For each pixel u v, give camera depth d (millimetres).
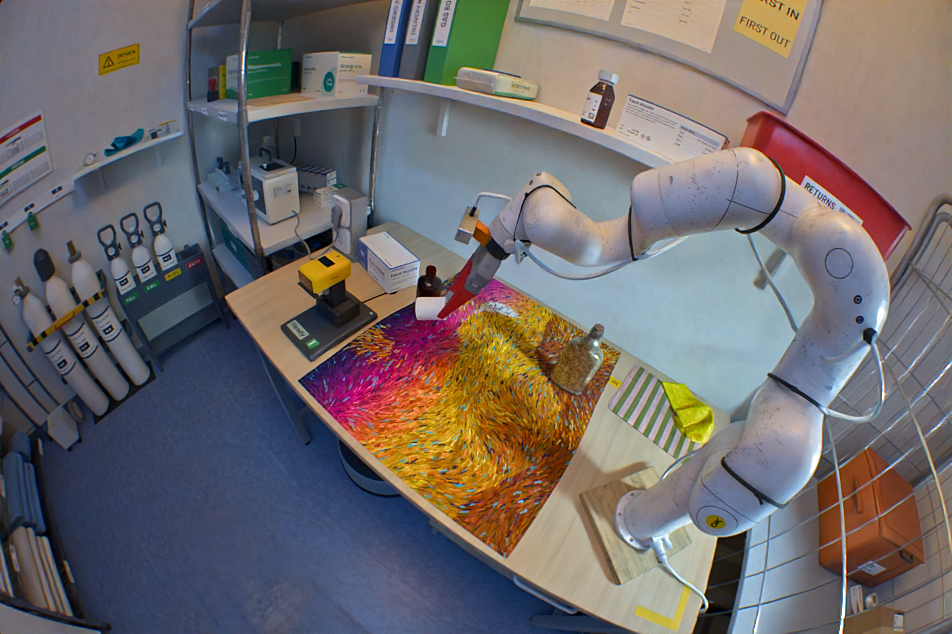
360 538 1046
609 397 771
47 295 471
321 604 795
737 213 256
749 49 393
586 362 673
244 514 938
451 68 597
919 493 361
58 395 626
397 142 1011
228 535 843
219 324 1582
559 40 601
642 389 812
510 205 503
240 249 1208
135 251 890
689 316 776
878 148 311
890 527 283
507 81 563
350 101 806
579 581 435
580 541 493
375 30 809
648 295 817
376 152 1020
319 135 1210
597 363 665
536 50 642
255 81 699
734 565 748
